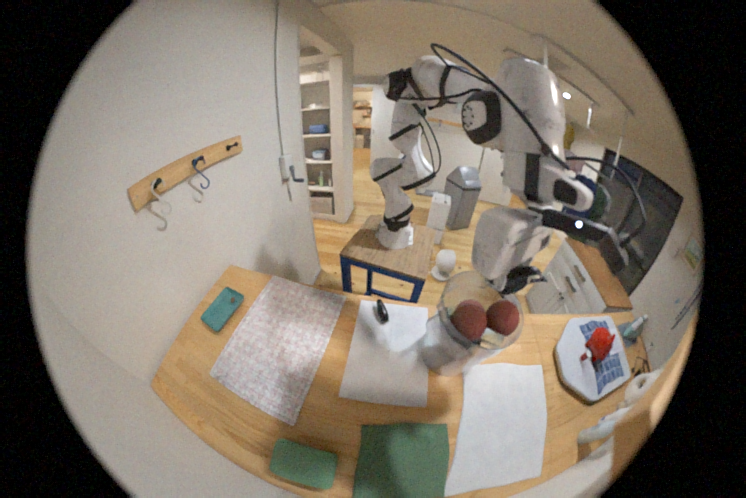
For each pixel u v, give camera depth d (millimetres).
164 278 386
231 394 323
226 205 639
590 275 730
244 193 731
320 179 2310
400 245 869
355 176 4010
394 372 415
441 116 2630
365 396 368
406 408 342
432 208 1964
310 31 684
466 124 233
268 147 808
